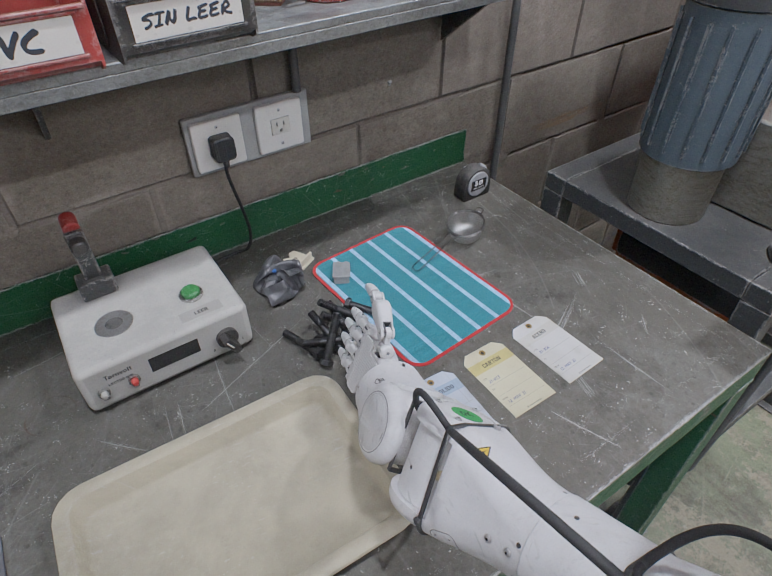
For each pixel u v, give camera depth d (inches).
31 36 19.37
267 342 32.74
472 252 38.90
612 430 27.64
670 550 12.51
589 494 25.10
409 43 39.32
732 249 37.31
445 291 35.68
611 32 51.46
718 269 36.28
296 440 27.43
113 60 22.42
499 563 15.58
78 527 23.77
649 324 33.19
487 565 22.85
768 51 30.90
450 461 17.03
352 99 39.24
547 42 47.33
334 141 40.48
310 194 41.14
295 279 35.49
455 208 43.17
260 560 23.04
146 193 34.51
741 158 38.53
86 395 27.78
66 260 33.91
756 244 37.67
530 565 14.48
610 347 31.86
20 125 28.46
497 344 32.17
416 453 18.42
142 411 29.12
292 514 24.53
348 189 43.00
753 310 35.33
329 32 26.82
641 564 12.66
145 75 23.16
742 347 31.64
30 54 19.64
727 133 34.17
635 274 36.73
